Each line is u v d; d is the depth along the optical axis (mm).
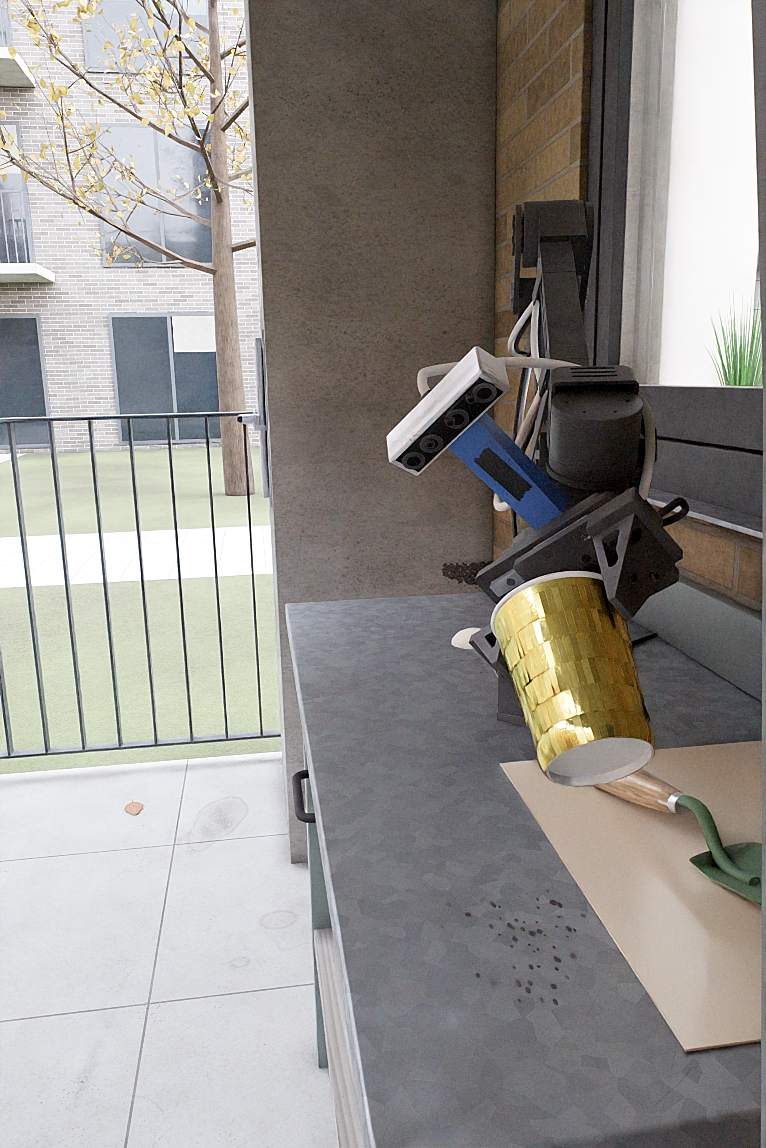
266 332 1889
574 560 505
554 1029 482
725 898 594
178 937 1901
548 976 525
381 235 1881
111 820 2413
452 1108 432
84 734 2694
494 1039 476
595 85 1382
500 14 1800
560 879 624
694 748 829
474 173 1882
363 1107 437
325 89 1801
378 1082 449
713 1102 432
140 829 2361
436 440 545
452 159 1869
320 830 703
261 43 1765
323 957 1399
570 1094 439
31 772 2720
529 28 1630
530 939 559
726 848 628
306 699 982
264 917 1965
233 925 1939
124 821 2406
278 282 1871
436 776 788
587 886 611
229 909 1997
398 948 553
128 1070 1538
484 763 812
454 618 1294
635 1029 481
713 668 1039
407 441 548
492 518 2059
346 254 1879
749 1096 435
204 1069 1536
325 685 1026
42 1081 1518
